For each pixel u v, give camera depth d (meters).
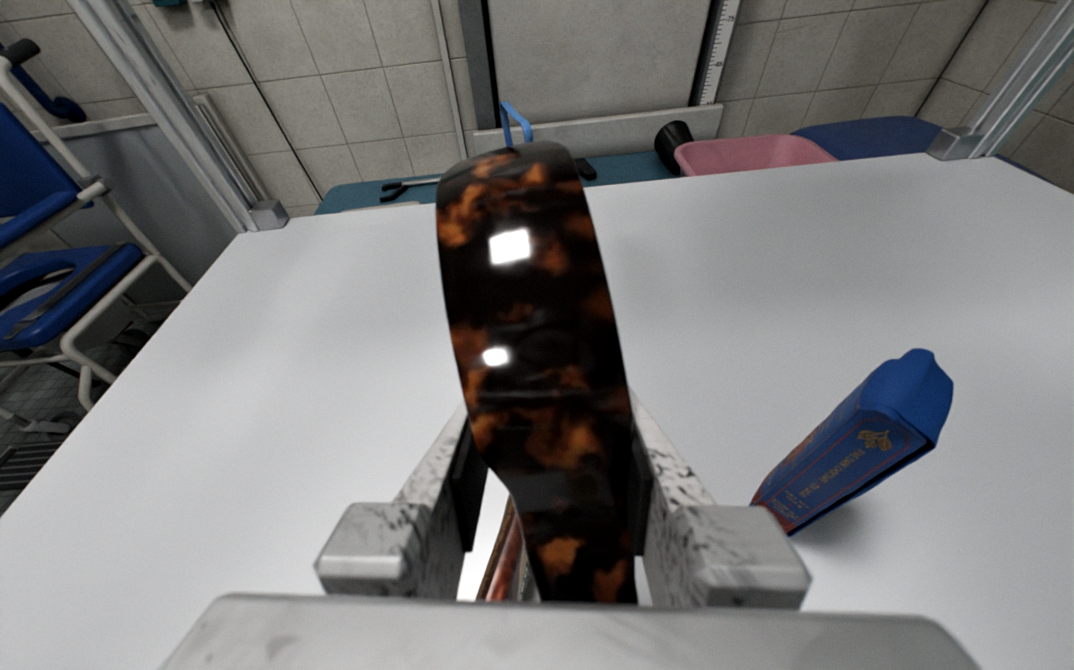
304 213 1.525
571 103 1.168
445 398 0.283
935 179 0.421
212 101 1.222
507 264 0.072
